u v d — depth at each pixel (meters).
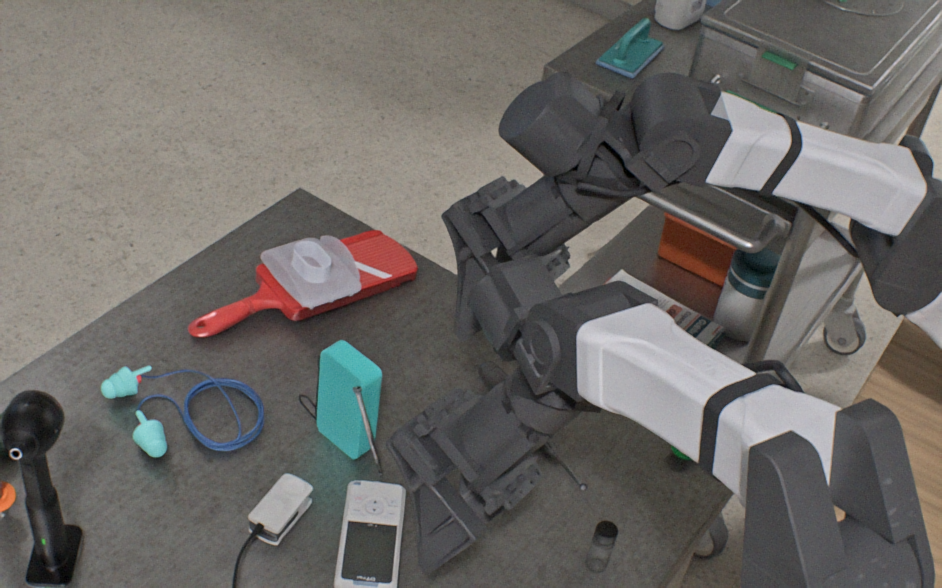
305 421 1.210
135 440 1.145
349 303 1.351
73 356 1.239
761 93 1.797
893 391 1.310
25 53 3.321
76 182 2.905
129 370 1.192
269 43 3.500
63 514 1.088
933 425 1.276
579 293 0.819
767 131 0.931
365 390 1.112
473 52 3.592
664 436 0.730
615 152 0.957
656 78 0.951
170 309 1.310
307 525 1.113
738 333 2.306
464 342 1.324
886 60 1.759
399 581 1.078
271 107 3.246
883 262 0.991
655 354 0.734
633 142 0.955
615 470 1.208
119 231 2.784
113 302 2.602
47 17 3.482
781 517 0.611
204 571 1.061
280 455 1.173
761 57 1.762
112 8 3.560
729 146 0.922
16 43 3.356
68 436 1.158
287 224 1.444
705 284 2.438
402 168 3.100
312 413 1.219
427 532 0.925
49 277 2.638
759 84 1.786
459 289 1.023
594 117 0.923
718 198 1.839
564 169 0.943
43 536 1.001
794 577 0.613
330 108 3.274
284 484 1.116
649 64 1.922
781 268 1.829
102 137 3.057
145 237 2.779
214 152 3.061
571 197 0.968
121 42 3.418
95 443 1.156
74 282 2.636
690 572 2.232
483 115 3.335
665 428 0.727
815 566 0.608
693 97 0.932
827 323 2.699
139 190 2.909
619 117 0.964
